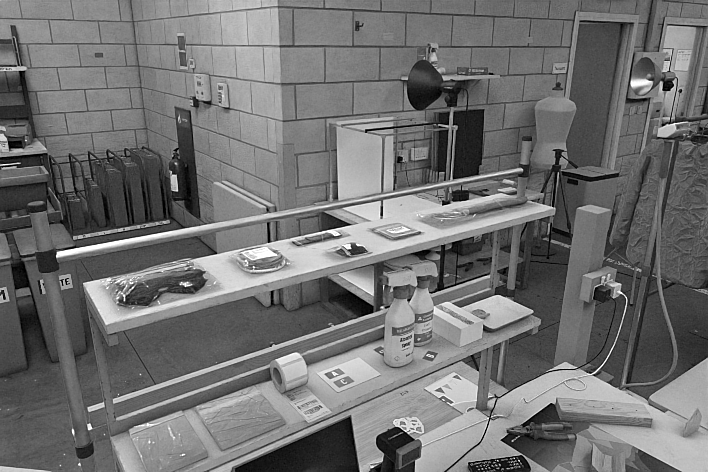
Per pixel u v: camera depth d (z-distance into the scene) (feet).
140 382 10.168
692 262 9.006
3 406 9.478
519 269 15.365
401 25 12.493
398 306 3.934
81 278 14.617
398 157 13.217
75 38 18.168
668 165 7.333
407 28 12.613
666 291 14.047
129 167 17.909
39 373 10.426
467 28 13.668
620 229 9.955
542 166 15.566
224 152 14.394
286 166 11.759
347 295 13.721
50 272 3.496
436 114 13.317
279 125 11.574
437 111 13.855
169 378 10.294
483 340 4.441
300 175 12.047
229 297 2.924
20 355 10.376
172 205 19.331
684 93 21.513
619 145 19.246
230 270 3.195
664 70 28.507
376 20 12.072
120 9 18.696
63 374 3.760
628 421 5.331
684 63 27.665
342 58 11.844
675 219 9.171
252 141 12.833
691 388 6.070
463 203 4.562
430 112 13.728
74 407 3.847
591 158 19.612
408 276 3.899
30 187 11.476
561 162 15.445
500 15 14.197
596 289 6.023
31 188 11.494
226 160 14.380
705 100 21.941
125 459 3.154
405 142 13.536
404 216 4.211
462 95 14.206
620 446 5.071
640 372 10.568
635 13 17.616
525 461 4.787
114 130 19.658
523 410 5.565
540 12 15.039
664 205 8.516
